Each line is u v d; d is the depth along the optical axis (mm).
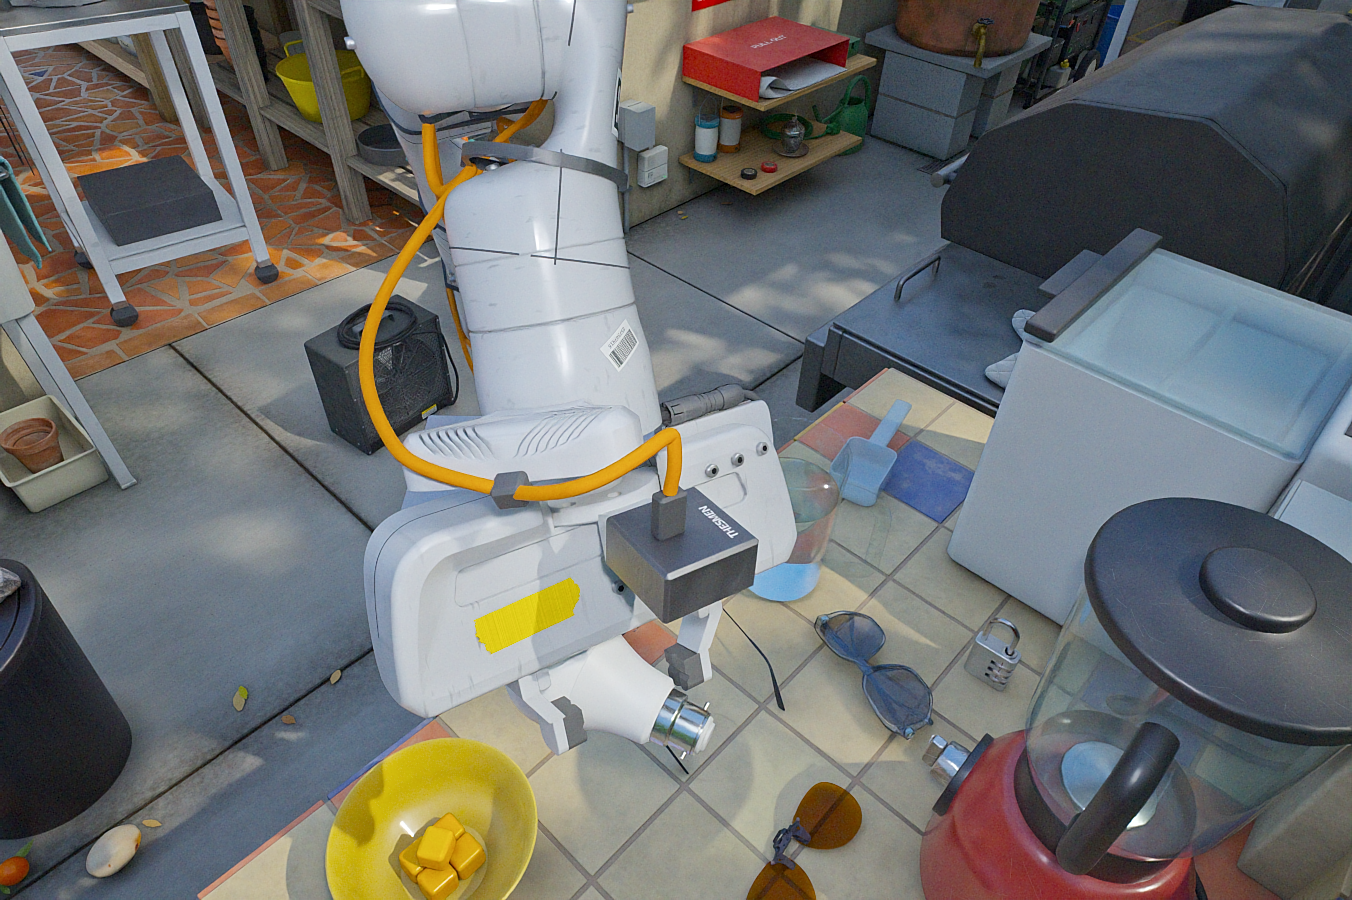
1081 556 811
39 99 3974
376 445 2341
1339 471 626
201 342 2684
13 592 1422
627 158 3098
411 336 2275
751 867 695
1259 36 1454
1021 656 854
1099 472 756
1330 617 433
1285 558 461
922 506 1001
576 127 322
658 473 382
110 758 1634
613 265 342
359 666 1859
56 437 2210
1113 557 458
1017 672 840
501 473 305
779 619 875
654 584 307
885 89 3879
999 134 1342
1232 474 679
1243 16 1564
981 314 1316
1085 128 1254
